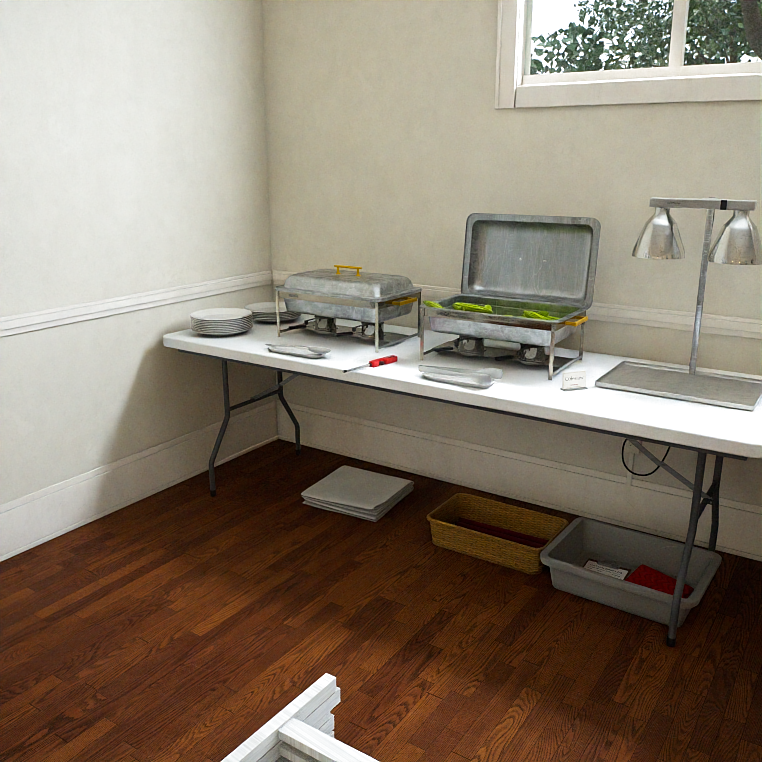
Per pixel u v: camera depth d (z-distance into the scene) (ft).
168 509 10.891
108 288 10.221
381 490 11.149
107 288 10.208
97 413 10.384
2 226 8.847
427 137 10.693
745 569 9.236
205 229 11.514
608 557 9.498
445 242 10.925
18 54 8.673
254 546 9.842
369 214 11.539
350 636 7.963
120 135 9.999
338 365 9.234
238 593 8.762
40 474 9.783
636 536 9.281
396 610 8.428
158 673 7.371
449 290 11.020
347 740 6.512
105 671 7.394
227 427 12.534
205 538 10.050
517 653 7.676
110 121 9.838
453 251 10.886
